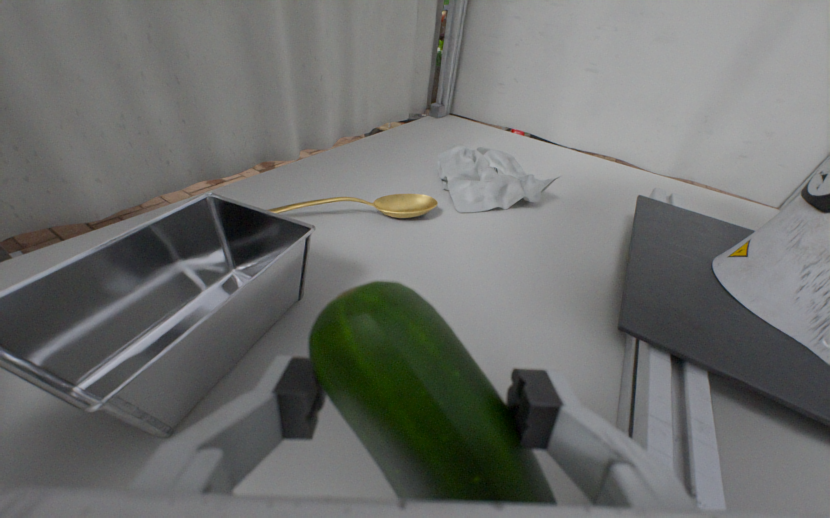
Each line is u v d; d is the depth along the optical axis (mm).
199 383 195
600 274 370
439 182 508
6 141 272
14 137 272
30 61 261
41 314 184
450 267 347
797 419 253
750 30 509
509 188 470
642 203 425
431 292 314
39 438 184
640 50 599
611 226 463
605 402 244
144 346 233
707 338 245
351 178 482
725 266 307
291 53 454
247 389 220
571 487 197
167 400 174
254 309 217
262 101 442
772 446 233
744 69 538
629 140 680
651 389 211
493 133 744
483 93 774
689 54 565
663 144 636
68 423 191
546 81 708
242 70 409
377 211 418
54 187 304
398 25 606
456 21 684
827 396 216
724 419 245
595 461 80
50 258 289
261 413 82
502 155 543
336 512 52
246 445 80
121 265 217
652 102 628
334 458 194
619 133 684
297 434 91
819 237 243
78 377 205
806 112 525
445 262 353
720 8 519
